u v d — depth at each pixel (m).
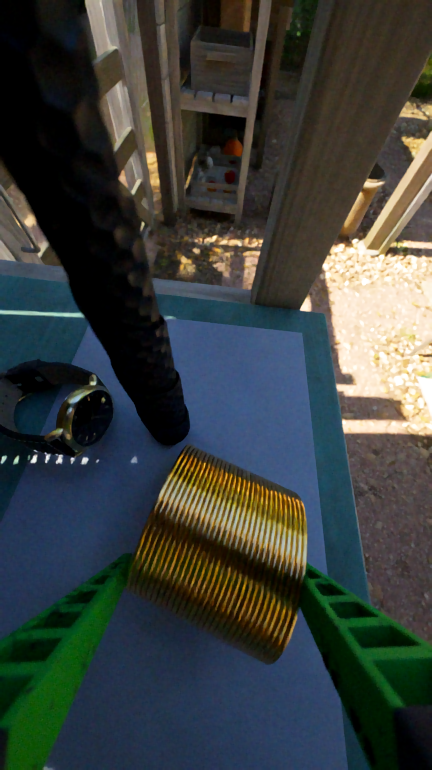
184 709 0.111
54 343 0.204
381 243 1.678
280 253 0.195
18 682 0.052
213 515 0.092
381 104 0.121
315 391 0.199
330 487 0.165
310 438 0.177
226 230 1.736
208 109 1.260
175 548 0.087
